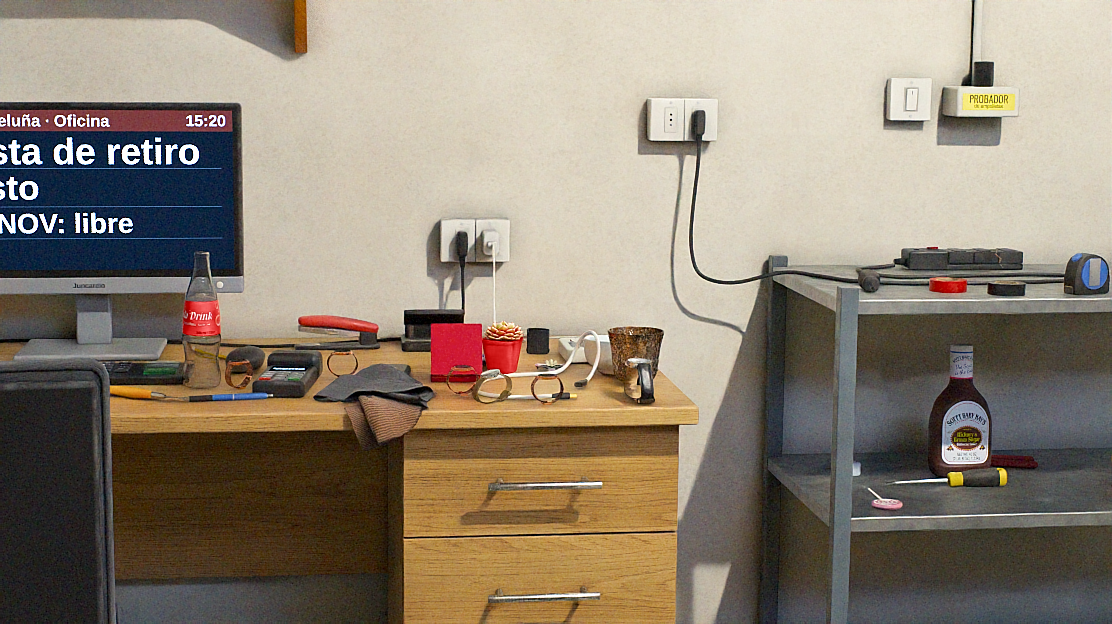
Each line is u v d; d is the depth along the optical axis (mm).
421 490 2692
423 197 3294
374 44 3245
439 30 3256
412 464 2685
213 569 3279
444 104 3275
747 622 3486
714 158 3351
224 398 2692
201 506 3260
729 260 3381
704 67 3325
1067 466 3341
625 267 3359
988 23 3380
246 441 3254
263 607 3364
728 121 3344
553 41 3284
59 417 2151
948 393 3223
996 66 3393
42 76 3181
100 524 2199
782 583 3484
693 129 3294
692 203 3293
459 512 2704
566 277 3348
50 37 3173
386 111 3264
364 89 3254
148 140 3050
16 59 3171
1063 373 3495
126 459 3231
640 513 2740
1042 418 3503
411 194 3291
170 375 2824
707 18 3313
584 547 2736
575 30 3286
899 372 3454
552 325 3357
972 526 2984
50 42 3174
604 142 3321
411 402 2655
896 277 3183
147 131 3048
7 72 3172
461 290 3262
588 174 3326
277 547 3288
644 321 3378
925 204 3413
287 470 3270
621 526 2739
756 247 3384
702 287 3382
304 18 3140
